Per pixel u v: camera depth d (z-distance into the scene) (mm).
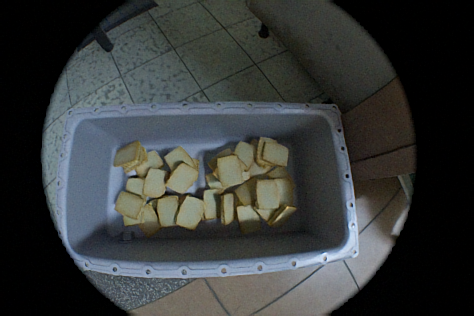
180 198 379
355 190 436
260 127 373
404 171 240
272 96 488
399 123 215
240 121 337
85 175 308
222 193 386
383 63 236
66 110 458
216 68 502
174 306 357
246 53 522
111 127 332
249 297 370
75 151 282
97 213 337
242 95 485
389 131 239
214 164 392
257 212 372
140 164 381
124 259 243
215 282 376
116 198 393
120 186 400
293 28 370
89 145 323
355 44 265
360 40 250
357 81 308
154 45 517
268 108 307
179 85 485
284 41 421
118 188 399
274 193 368
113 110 286
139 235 377
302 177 421
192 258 259
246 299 369
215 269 242
